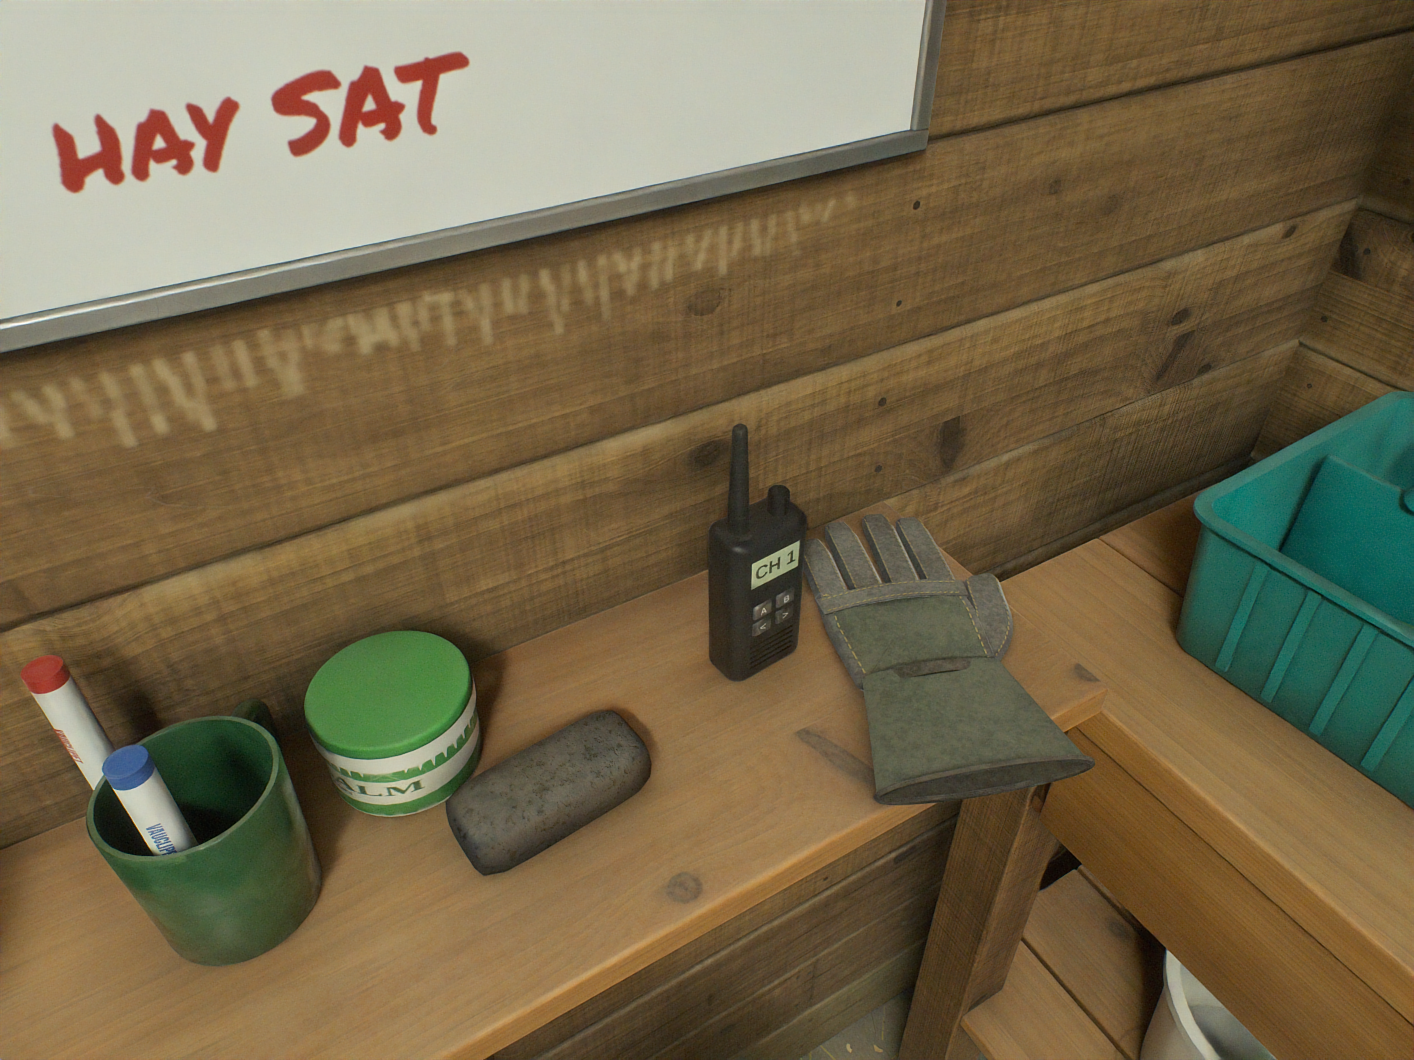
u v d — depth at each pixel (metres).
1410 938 0.594
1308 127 0.811
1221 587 0.712
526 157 0.476
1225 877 0.699
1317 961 0.654
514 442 0.578
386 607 0.597
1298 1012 0.683
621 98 0.485
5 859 0.545
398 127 0.439
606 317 0.564
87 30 0.368
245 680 0.574
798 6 0.507
